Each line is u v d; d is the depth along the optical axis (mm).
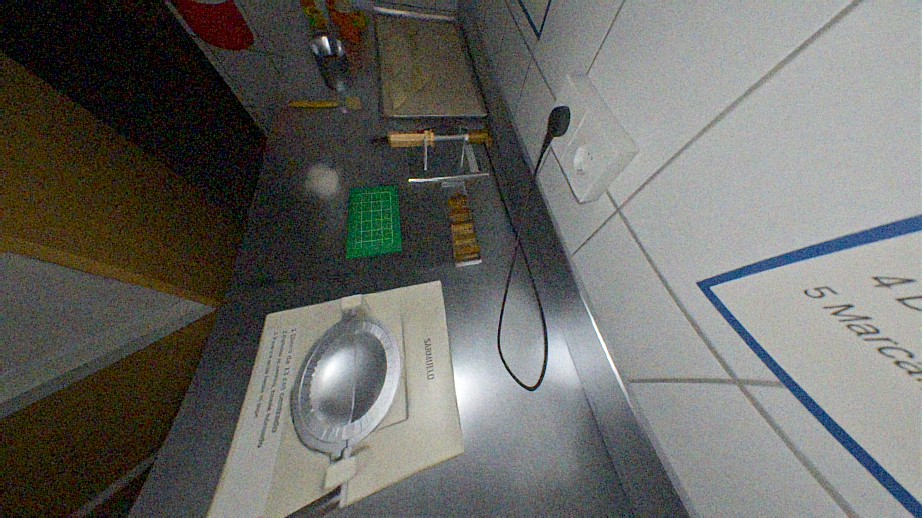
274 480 318
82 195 560
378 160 630
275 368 367
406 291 446
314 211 532
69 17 1923
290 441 333
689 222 271
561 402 426
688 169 268
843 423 216
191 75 1649
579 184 370
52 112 666
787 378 231
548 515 359
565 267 452
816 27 210
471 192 625
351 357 350
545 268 522
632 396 352
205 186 1525
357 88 753
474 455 374
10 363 565
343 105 691
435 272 505
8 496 720
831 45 205
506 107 647
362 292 464
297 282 447
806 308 217
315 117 666
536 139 540
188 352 741
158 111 1717
